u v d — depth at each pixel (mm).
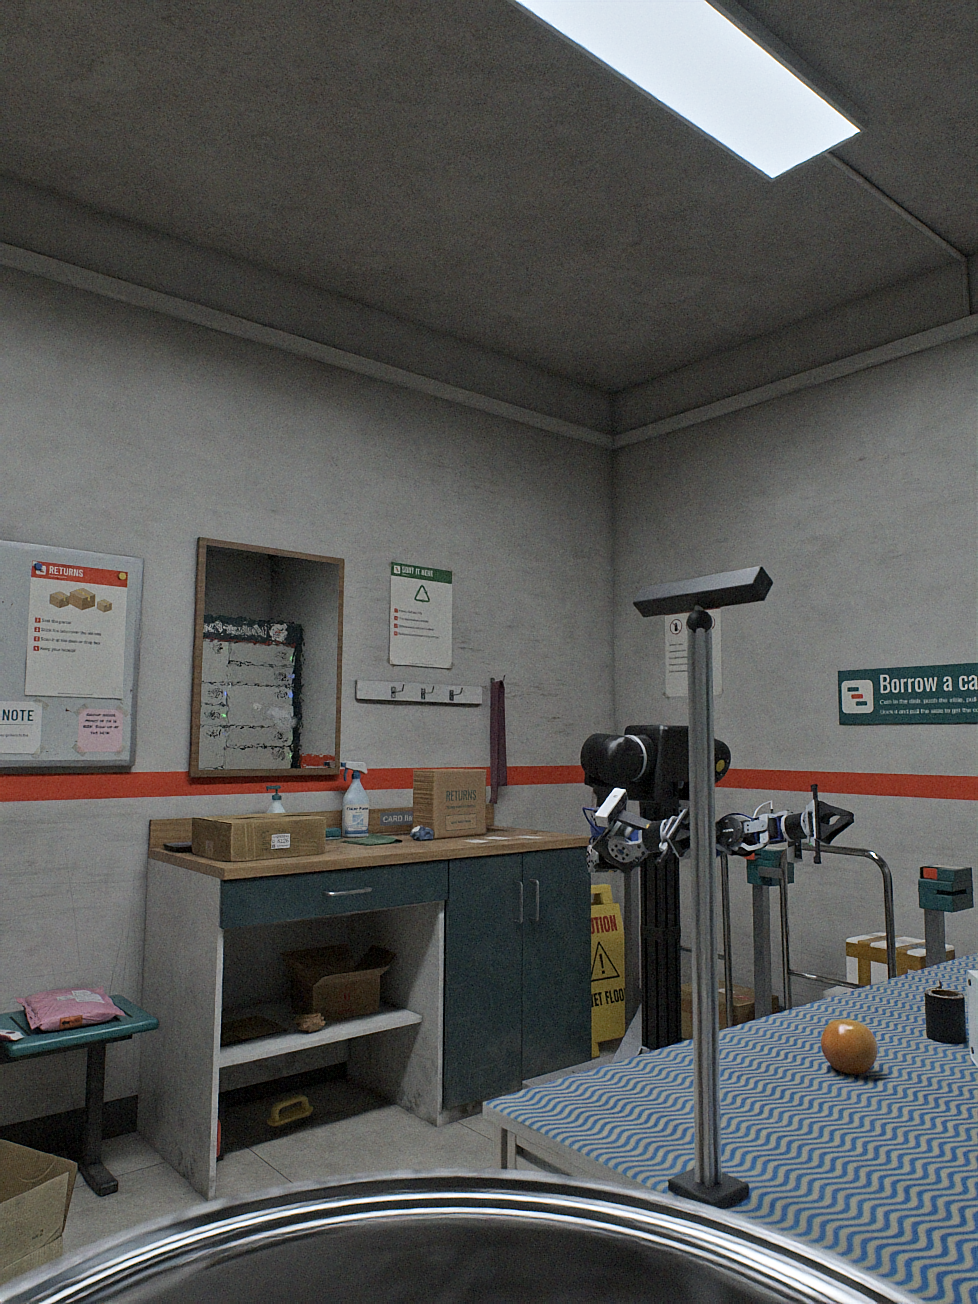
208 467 3116
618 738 1891
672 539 4122
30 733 2675
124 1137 2771
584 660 4217
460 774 3309
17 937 2644
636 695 4224
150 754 2923
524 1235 558
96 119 2512
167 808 2946
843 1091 1233
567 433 4206
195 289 3131
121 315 2963
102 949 2789
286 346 3299
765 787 3668
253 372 3249
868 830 3327
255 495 3220
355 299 3526
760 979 2949
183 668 3011
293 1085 3154
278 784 3198
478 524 3866
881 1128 1115
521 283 3394
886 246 3124
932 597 3205
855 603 3425
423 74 2334
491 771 3795
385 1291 500
